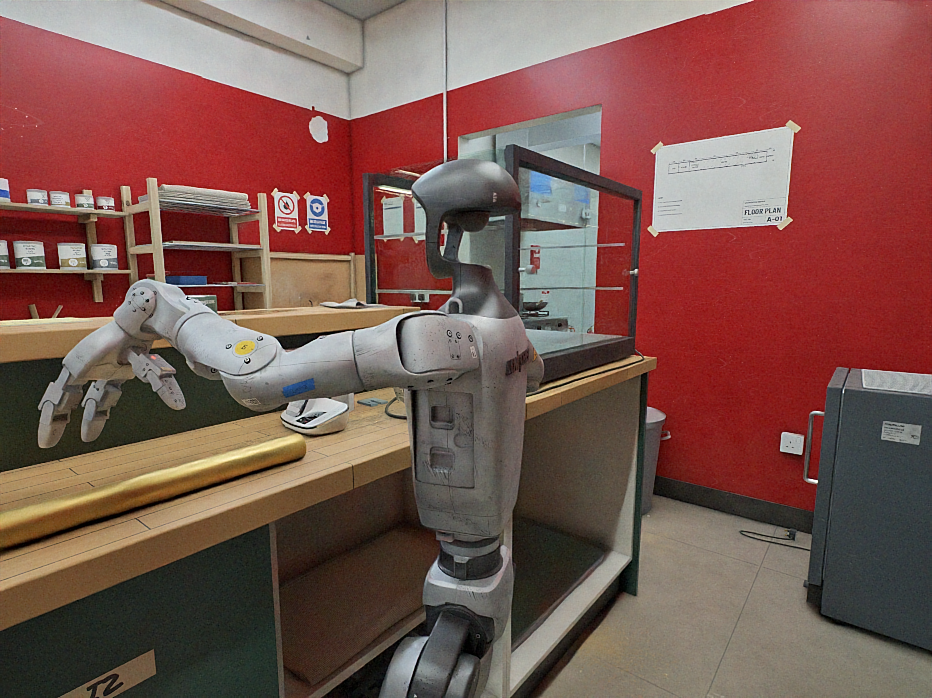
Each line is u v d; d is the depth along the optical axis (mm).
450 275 679
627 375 1575
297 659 877
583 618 1703
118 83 2801
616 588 1923
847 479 1675
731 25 2339
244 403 541
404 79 3607
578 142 4955
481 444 609
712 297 2519
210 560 623
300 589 1075
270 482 687
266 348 541
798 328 2310
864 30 2055
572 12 2796
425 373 533
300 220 3745
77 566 495
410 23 3516
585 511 1979
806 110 2202
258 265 3279
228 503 623
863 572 1676
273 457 728
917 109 1985
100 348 602
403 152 3692
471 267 656
